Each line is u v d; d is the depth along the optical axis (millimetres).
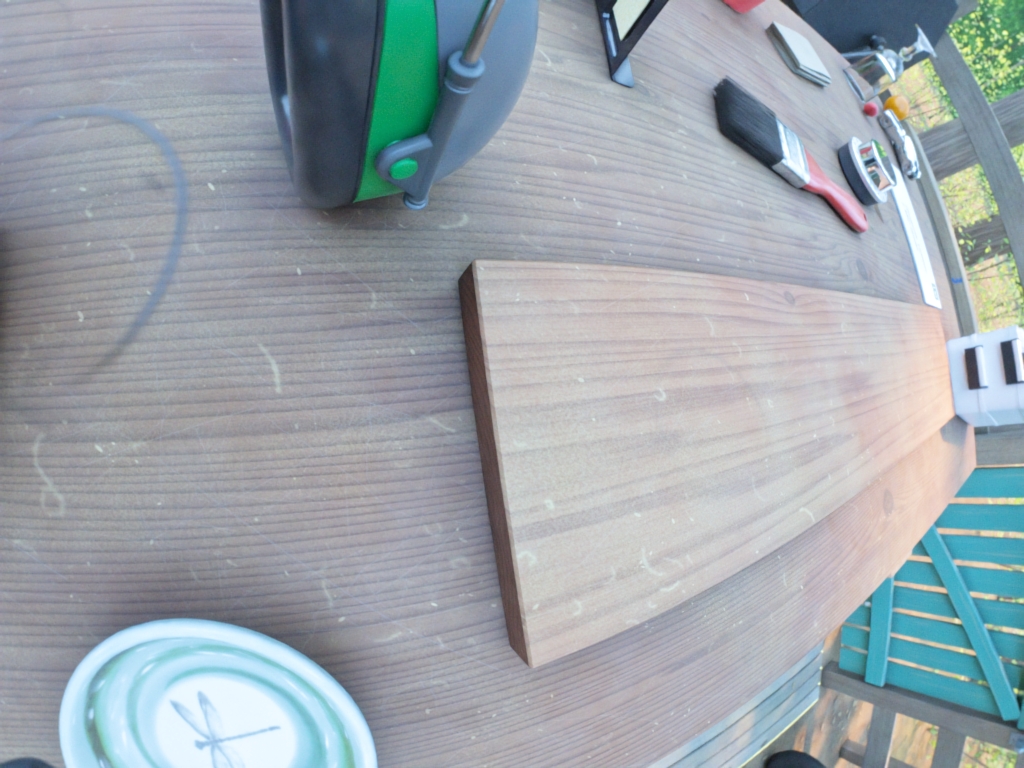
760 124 239
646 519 145
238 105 123
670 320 163
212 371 113
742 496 168
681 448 156
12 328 84
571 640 127
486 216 158
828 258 278
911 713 1000
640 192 195
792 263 249
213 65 120
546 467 132
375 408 132
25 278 87
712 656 175
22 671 69
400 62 65
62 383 91
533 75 181
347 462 126
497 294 134
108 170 101
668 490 151
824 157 320
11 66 81
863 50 811
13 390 83
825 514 198
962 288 775
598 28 210
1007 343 323
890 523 278
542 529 129
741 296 186
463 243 153
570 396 139
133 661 78
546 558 128
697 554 153
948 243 795
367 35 56
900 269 372
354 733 92
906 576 1166
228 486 110
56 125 92
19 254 86
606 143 192
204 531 105
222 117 120
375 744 113
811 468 195
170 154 111
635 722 153
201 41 118
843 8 714
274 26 90
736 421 172
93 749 64
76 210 96
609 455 142
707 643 175
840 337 229
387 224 142
